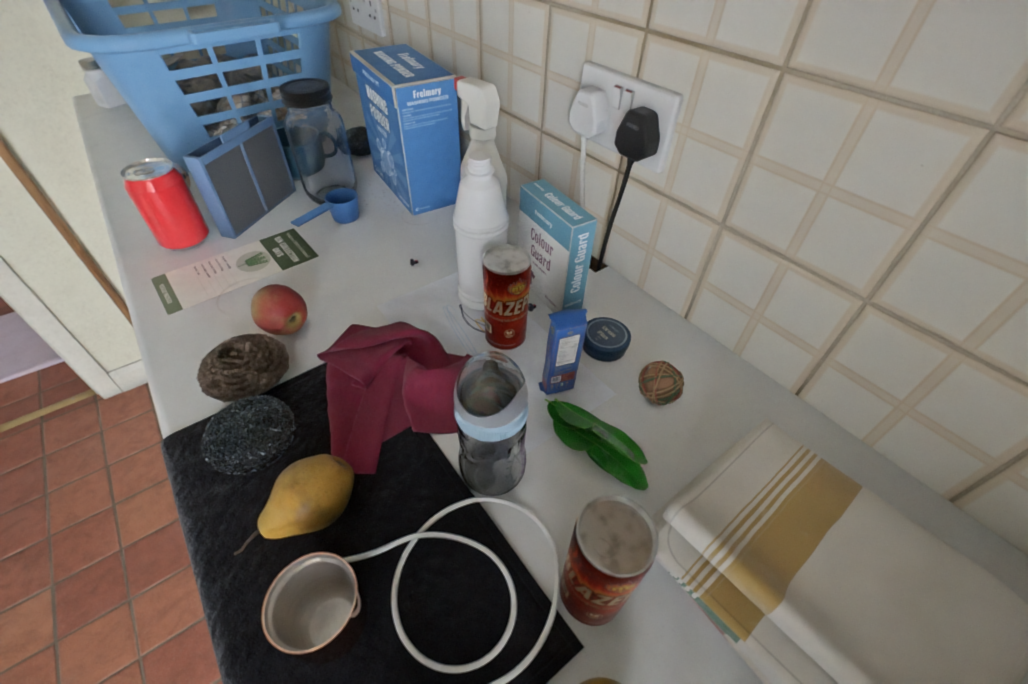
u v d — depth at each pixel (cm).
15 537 130.7
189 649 112.8
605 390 53.7
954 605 34.6
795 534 38.5
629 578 29.0
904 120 35.8
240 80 105.7
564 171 69.1
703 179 51.5
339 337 57.9
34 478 143.0
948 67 32.7
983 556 41.3
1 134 112.8
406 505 43.5
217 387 49.8
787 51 40.1
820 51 38.2
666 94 49.8
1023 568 40.7
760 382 54.8
